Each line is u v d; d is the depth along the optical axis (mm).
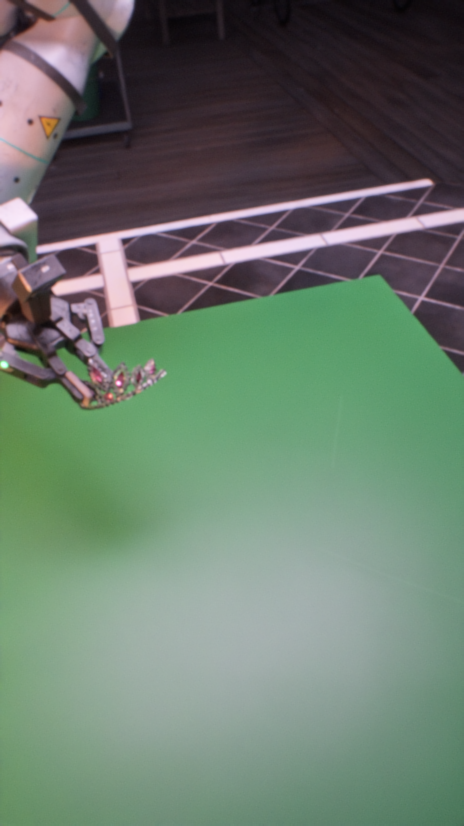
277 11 5854
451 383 897
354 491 764
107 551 723
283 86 4352
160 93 4422
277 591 670
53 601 679
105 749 562
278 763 545
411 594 657
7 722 585
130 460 827
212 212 2950
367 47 5020
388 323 1014
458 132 3506
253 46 5266
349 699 581
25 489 801
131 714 584
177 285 1144
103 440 858
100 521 755
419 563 684
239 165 3341
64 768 552
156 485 792
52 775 548
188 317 1064
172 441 848
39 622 661
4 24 730
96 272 1199
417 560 687
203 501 768
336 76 4457
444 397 877
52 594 685
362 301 1065
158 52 5333
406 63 4606
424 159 3248
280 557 702
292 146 3495
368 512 739
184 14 5364
